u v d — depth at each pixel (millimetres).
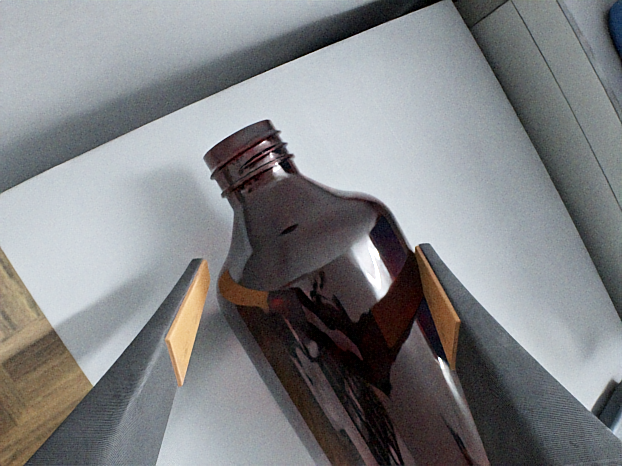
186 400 156
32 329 138
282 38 214
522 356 87
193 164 172
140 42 139
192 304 123
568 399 75
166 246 162
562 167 270
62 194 149
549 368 240
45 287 143
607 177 251
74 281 147
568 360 249
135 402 85
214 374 162
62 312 144
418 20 240
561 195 280
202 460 155
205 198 172
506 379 81
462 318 101
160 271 160
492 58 267
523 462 69
